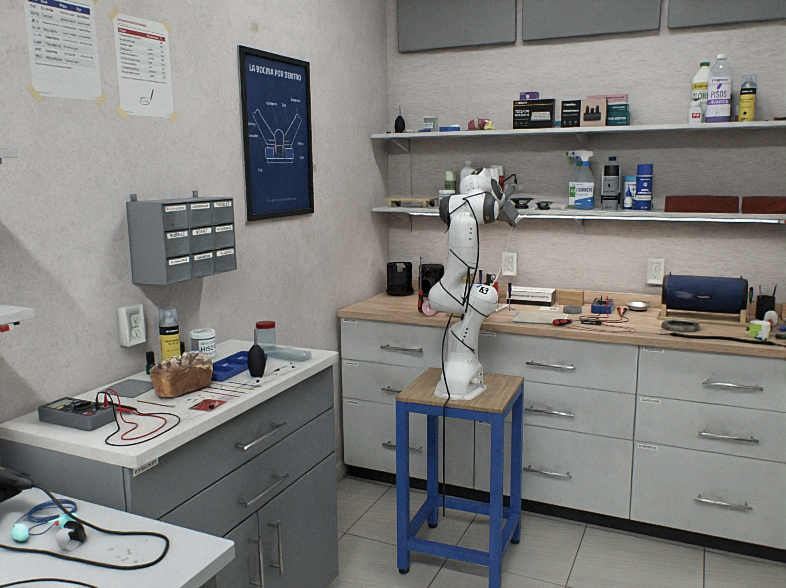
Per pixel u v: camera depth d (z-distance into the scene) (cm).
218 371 204.5
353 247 330.2
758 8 275.5
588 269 325.3
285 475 198.0
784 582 247.7
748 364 248.5
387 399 314.7
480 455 299.6
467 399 239.1
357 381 319.9
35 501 147.3
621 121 296.9
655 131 301.0
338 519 295.3
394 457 318.3
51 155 176.0
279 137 266.5
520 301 323.4
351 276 330.3
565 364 276.9
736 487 257.2
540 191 328.7
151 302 211.3
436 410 238.7
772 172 286.8
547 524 289.4
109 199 193.9
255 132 252.3
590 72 310.3
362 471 333.4
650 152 305.3
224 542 130.4
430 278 340.5
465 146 340.5
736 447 254.9
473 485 303.9
